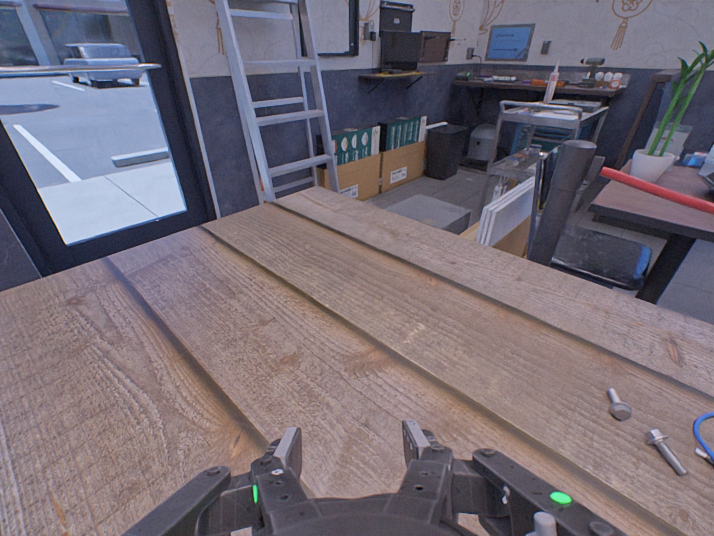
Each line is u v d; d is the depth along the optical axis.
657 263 1.373
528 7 3.429
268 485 0.106
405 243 0.948
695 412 0.509
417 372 0.570
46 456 0.451
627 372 0.571
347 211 1.133
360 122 2.975
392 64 2.896
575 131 1.893
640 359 0.595
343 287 0.772
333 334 0.645
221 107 2.062
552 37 3.391
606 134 3.386
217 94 2.017
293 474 0.112
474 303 0.725
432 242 0.953
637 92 3.113
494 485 0.122
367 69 2.805
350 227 1.032
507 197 1.592
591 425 0.490
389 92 3.103
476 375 0.565
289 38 2.226
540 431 0.482
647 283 1.420
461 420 0.496
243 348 0.614
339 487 0.420
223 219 1.077
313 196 1.247
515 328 0.660
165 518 0.100
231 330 0.653
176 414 0.503
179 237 0.973
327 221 1.067
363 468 0.439
